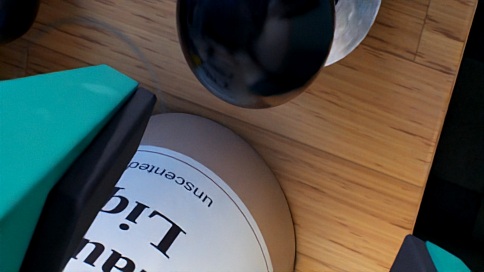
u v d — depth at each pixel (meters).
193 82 0.368
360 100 0.348
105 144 0.060
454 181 1.296
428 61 0.336
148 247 0.281
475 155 1.274
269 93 0.266
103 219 0.286
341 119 0.353
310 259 0.376
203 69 0.265
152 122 0.362
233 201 0.328
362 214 0.363
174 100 0.374
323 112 0.355
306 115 0.357
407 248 0.079
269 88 0.264
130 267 0.270
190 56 0.267
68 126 0.055
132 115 0.070
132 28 0.370
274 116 0.362
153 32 0.367
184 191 0.314
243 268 0.313
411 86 0.340
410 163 0.350
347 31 0.331
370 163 0.355
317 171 0.363
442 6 0.328
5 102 0.053
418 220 1.331
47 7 0.379
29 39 0.387
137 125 0.069
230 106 0.366
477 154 1.273
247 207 0.333
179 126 0.355
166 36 0.366
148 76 0.374
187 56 0.271
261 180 0.352
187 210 0.306
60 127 0.054
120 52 0.375
